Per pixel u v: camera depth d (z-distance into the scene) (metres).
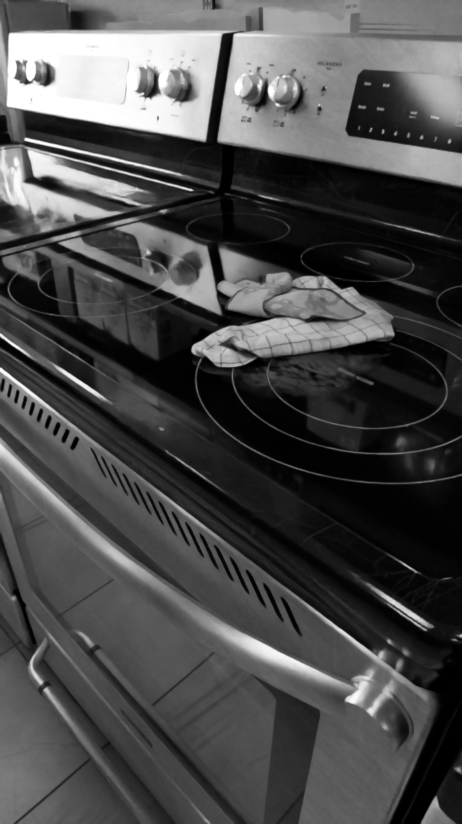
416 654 0.312
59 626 0.960
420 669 0.322
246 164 1.021
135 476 0.500
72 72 1.221
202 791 0.751
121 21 2.081
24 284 0.694
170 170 1.147
